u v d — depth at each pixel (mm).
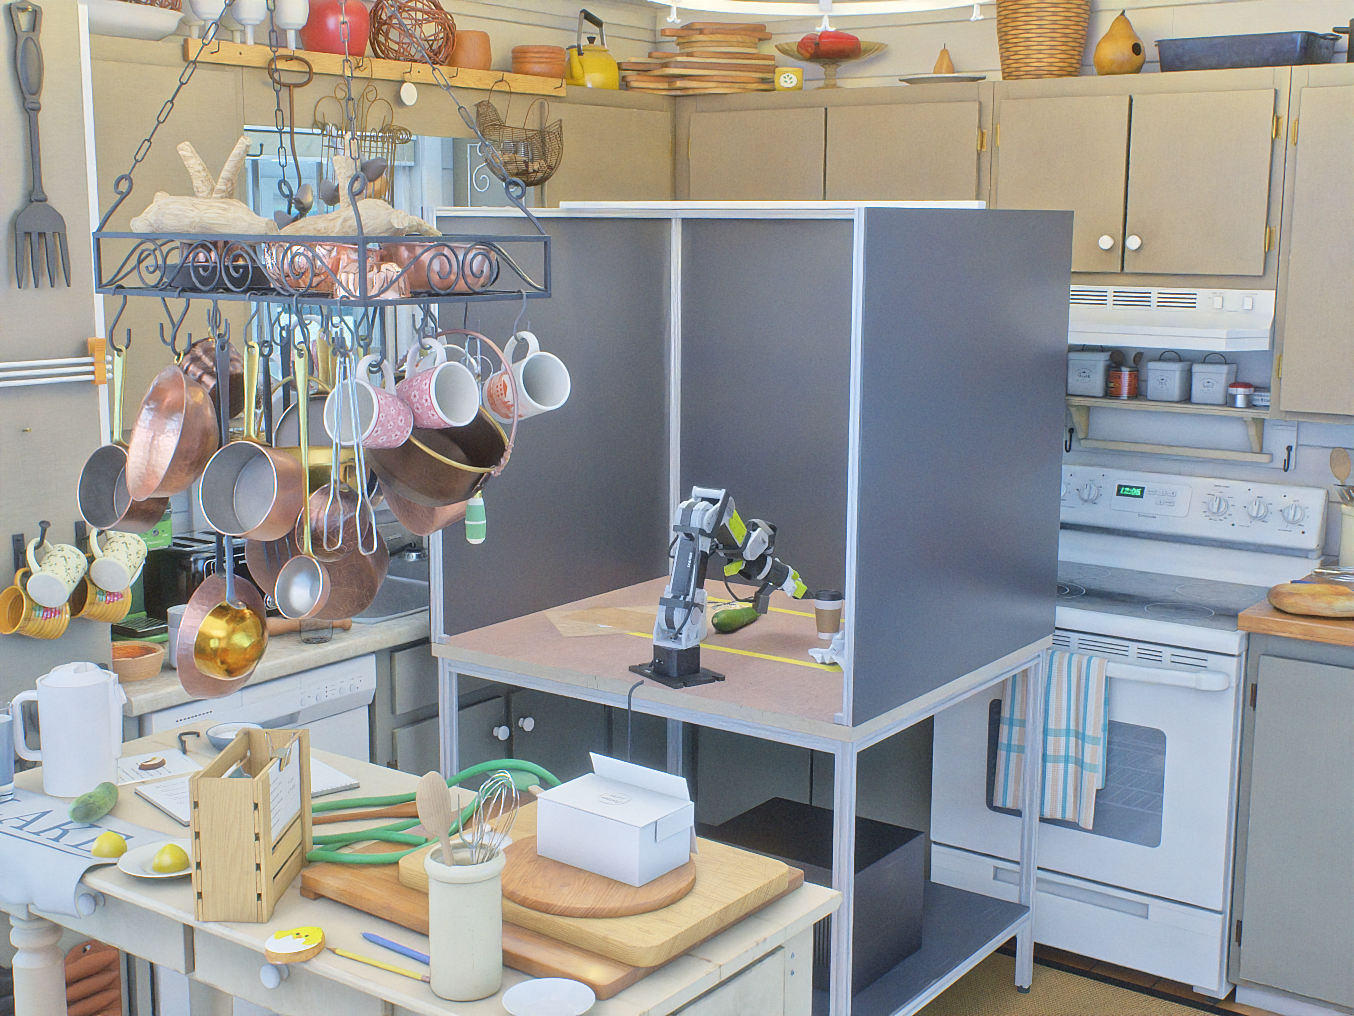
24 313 3061
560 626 3958
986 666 3655
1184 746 3913
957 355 3376
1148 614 3992
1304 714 3766
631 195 4875
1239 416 4318
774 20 5128
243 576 3829
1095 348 4673
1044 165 4355
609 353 4232
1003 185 4428
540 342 4012
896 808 4492
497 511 3949
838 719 3204
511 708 4209
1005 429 3595
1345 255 3950
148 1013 3423
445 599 3835
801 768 4657
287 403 2602
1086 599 4147
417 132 4195
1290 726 3788
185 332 3674
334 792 2766
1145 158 4197
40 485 3123
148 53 3551
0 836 2549
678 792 2298
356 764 2913
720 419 4401
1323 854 3782
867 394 3095
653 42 5403
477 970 2028
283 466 2205
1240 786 3893
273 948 2143
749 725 3339
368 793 2767
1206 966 3957
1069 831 4114
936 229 3248
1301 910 3829
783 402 4281
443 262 2247
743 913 2239
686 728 4866
